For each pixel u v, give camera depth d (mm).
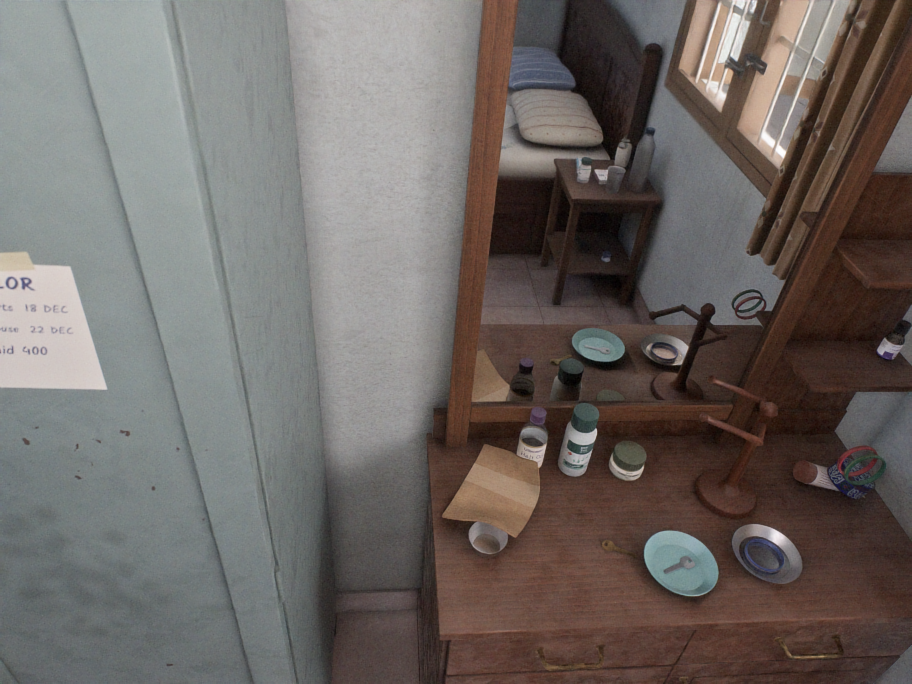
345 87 974
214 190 513
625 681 1294
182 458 666
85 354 573
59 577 777
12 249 506
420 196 1094
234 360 595
